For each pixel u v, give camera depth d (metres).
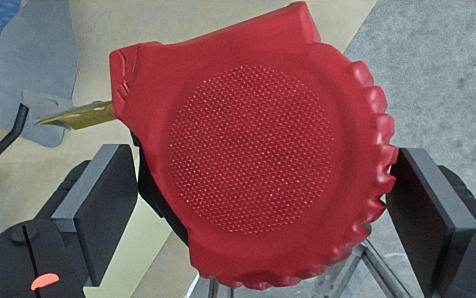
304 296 1.259
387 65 1.118
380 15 1.091
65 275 0.072
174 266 0.373
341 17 0.329
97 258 0.097
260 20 0.108
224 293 0.546
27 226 0.081
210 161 0.110
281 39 0.106
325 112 0.101
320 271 0.102
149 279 0.376
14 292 0.069
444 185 0.096
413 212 0.102
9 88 0.331
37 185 0.357
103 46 0.334
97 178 0.101
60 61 0.318
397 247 1.226
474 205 0.095
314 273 0.100
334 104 0.101
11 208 0.362
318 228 0.100
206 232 0.110
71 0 0.326
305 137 0.102
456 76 1.124
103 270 0.101
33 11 0.305
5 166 0.354
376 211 0.096
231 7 0.327
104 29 0.331
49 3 0.302
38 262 0.075
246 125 0.107
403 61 1.116
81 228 0.089
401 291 0.854
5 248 0.078
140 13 0.328
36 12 0.306
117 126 0.347
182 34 0.332
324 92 0.102
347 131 0.099
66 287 0.063
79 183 0.099
